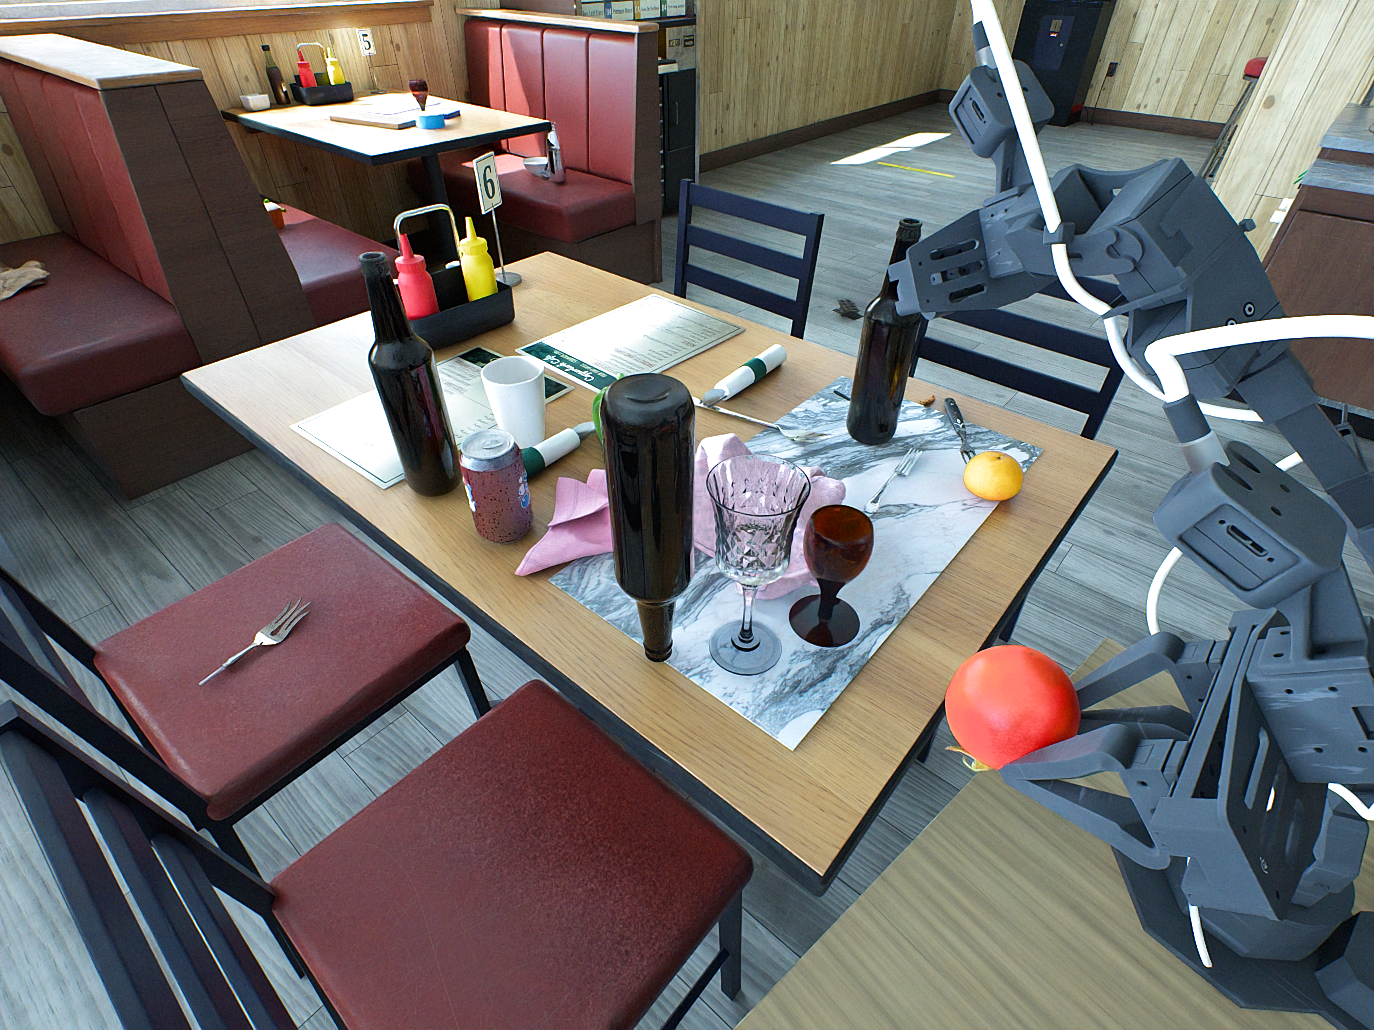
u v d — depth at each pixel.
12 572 1.768
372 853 0.808
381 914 0.758
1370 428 2.346
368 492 0.873
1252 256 0.376
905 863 0.718
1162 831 0.235
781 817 0.554
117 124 1.674
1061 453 0.951
